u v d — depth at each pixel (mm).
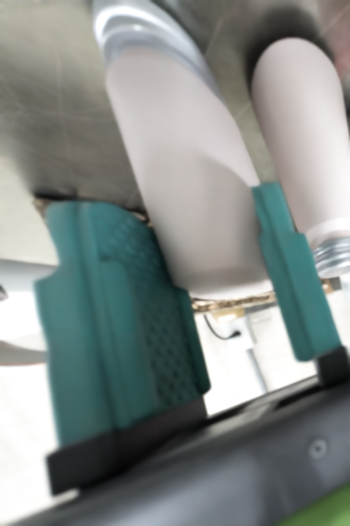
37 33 58
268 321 587
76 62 66
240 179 68
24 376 491
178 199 57
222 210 61
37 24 57
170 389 51
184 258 59
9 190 103
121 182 116
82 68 67
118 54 57
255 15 66
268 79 75
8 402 493
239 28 68
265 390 600
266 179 145
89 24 59
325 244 93
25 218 123
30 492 535
